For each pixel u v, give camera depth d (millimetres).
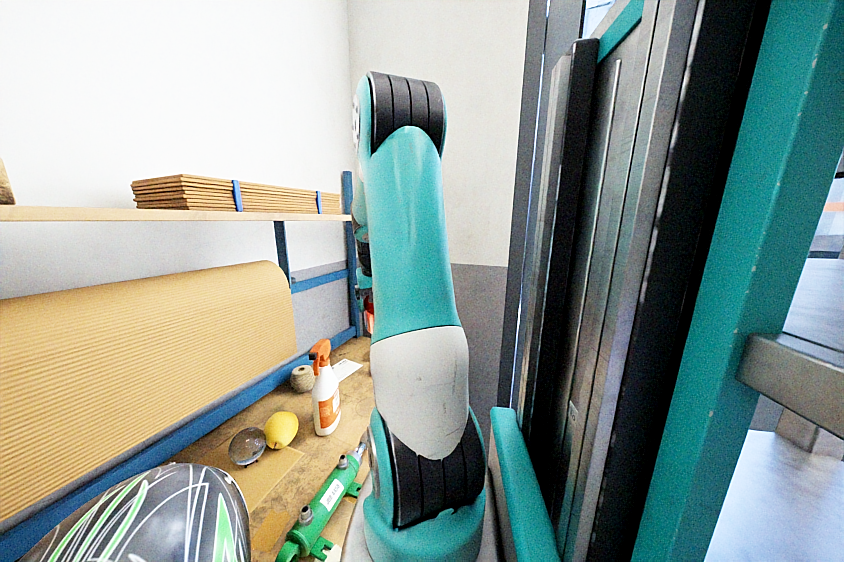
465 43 977
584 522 179
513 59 927
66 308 373
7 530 464
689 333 135
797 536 255
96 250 531
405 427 231
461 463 238
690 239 131
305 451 684
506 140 988
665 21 118
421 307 235
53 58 465
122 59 541
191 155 664
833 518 271
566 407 274
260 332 627
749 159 110
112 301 412
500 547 278
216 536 328
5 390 319
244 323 588
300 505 555
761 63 107
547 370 303
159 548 288
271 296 645
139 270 593
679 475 138
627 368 150
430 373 224
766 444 360
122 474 566
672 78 120
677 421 141
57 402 356
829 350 97
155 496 325
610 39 214
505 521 269
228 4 711
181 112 638
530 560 203
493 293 1127
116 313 408
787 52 99
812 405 92
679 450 139
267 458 664
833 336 106
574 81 238
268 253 886
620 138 202
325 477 615
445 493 233
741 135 114
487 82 974
